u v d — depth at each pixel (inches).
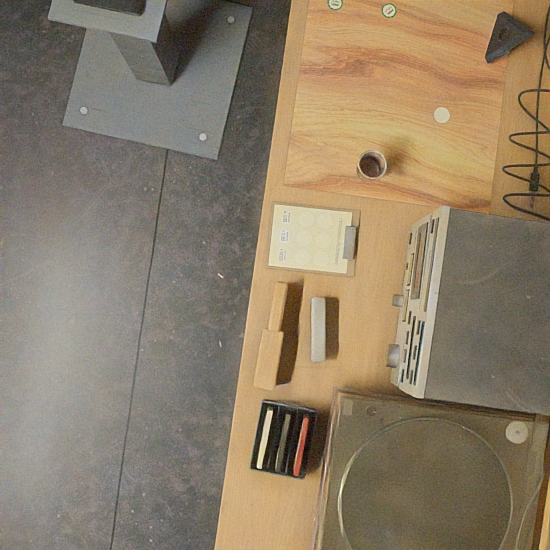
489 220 50.60
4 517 92.43
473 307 50.35
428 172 62.58
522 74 63.03
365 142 62.68
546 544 37.28
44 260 93.81
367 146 62.67
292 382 61.89
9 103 94.66
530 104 62.92
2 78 94.80
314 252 62.21
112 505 92.53
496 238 50.55
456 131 62.74
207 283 93.73
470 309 50.34
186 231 94.00
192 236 93.98
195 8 94.73
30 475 92.66
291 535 61.35
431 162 62.62
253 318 62.11
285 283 60.49
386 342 62.05
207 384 93.19
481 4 63.21
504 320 50.32
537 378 50.17
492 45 62.63
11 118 94.58
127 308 93.58
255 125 94.59
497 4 63.22
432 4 63.20
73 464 92.74
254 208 94.14
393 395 59.82
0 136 94.48
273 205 62.40
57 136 94.49
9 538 92.32
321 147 62.65
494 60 63.00
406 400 58.68
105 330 93.46
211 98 94.23
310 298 62.19
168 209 94.11
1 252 93.85
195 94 94.25
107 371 93.24
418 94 62.86
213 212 94.11
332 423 58.59
